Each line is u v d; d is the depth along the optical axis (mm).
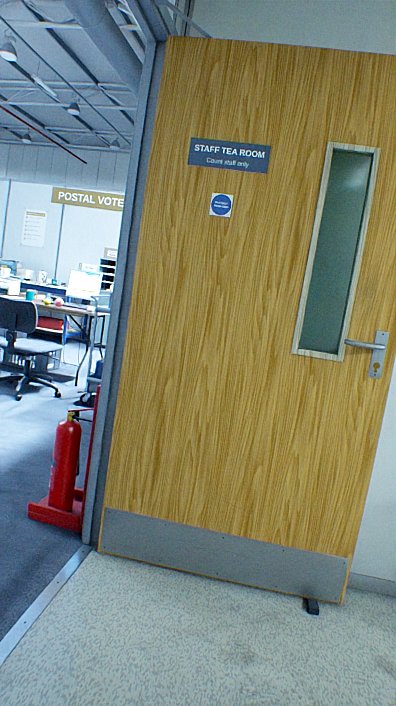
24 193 7316
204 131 1635
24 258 7402
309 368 1650
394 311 1591
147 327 1726
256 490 1717
